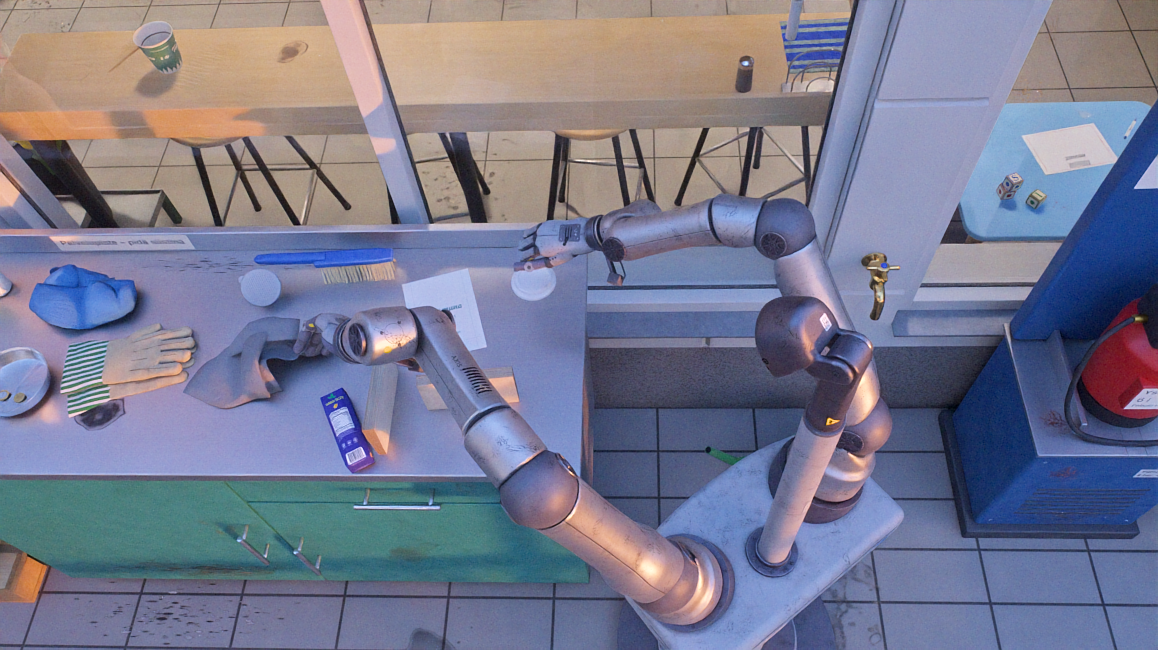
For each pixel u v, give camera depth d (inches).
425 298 72.29
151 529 78.14
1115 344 72.06
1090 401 77.25
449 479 64.50
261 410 67.67
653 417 102.66
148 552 83.84
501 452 42.34
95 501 72.53
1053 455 76.17
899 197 71.00
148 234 74.47
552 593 92.58
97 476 65.77
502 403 43.80
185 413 67.88
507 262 73.85
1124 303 76.57
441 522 74.67
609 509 46.14
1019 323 80.69
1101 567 91.05
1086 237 69.11
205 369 69.25
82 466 65.96
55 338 72.18
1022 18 56.21
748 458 65.08
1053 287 74.84
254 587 94.56
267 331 67.76
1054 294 75.70
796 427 101.06
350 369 69.18
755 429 101.20
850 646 88.27
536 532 76.19
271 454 65.68
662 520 96.11
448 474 64.10
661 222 56.19
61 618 93.89
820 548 61.25
